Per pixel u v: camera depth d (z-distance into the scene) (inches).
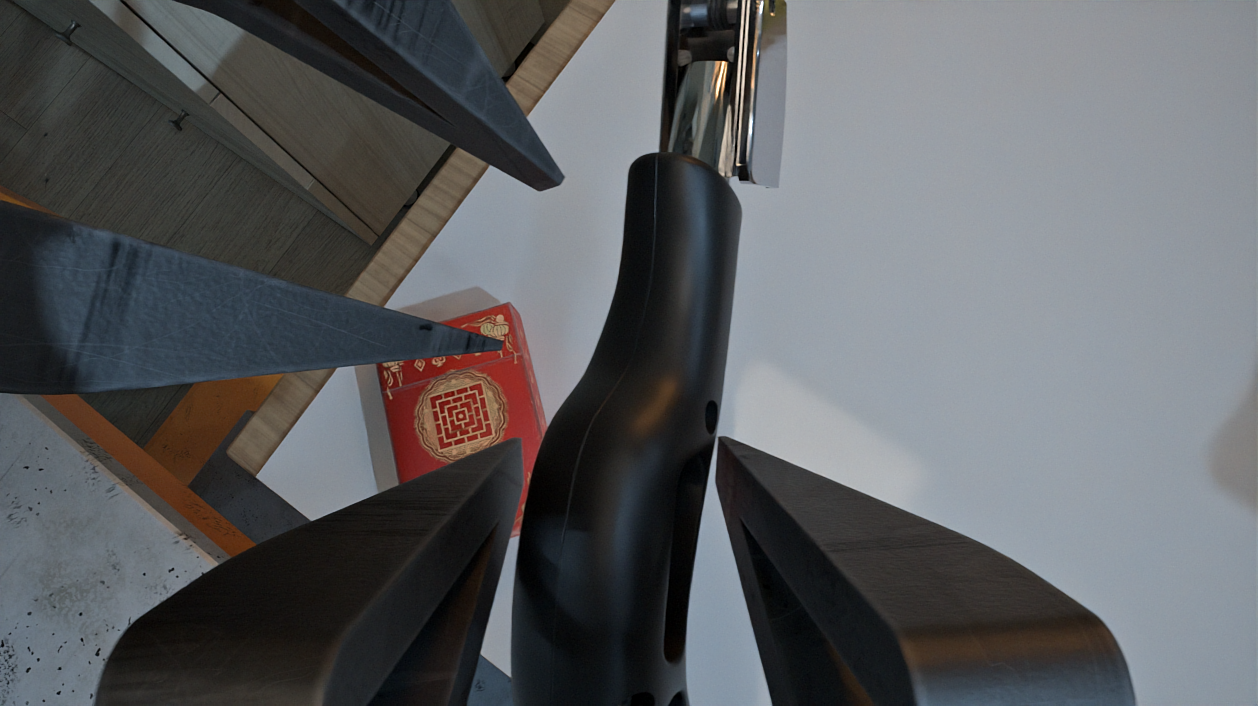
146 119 57.83
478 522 4.55
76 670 11.72
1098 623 2.85
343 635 2.81
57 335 3.34
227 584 3.14
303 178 40.72
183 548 11.96
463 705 4.45
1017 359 12.76
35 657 11.81
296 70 36.24
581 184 14.09
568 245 13.86
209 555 11.98
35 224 3.23
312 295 4.09
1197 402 12.37
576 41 14.85
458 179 14.46
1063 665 2.74
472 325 12.94
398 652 3.35
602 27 14.72
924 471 12.52
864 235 13.42
